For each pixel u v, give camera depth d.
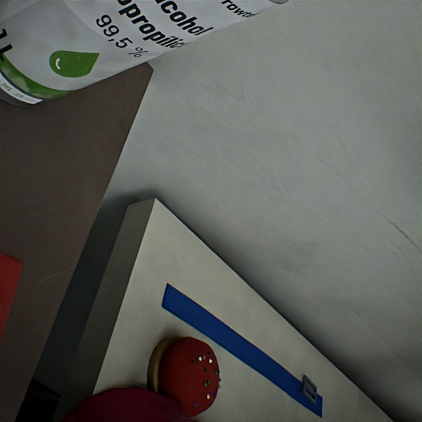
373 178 0.576
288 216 0.648
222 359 0.646
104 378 0.509
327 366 0.826
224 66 0.512
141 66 0.487
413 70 0.475
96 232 0.755
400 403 0.941
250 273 0.750
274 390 0.707
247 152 0.586
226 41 0.492
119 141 0.438
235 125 0.562
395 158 0.550
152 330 0.573
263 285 0.765
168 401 0.531
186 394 0.532
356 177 0.580
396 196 0.588
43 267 0.350
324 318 0.794
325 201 0.616
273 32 0.476
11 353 0.317
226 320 0.672
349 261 0.686
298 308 0.789
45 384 1.236
